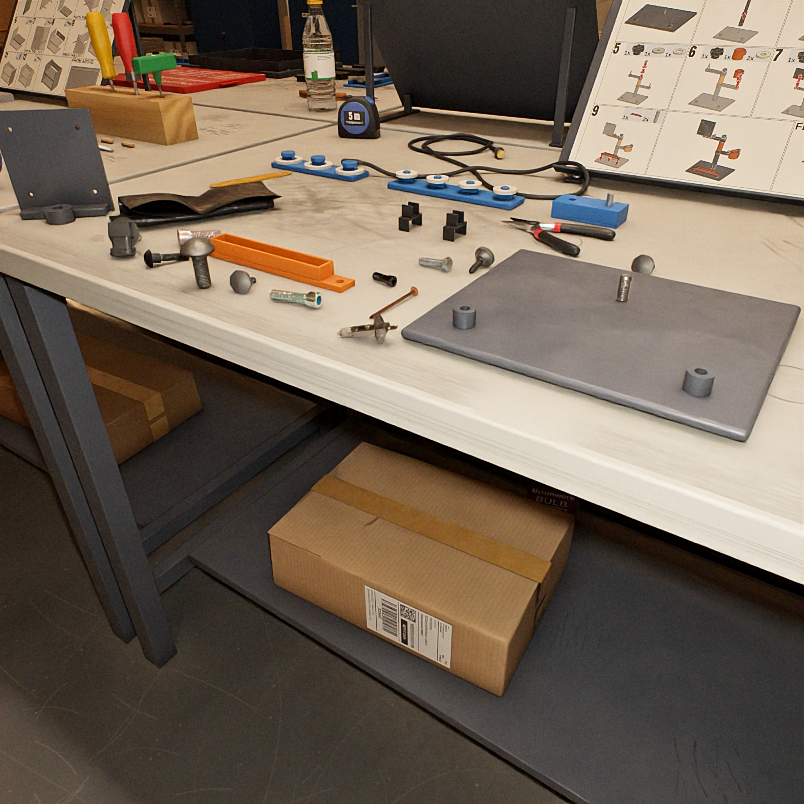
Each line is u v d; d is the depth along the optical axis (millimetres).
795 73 796
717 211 802
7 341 933
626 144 883
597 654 1040
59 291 693
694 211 803
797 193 781
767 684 994
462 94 1290
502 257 682
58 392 914
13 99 1568
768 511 359
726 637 1064
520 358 480
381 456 1262
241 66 1937
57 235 756
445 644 981
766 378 453
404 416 478
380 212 816
